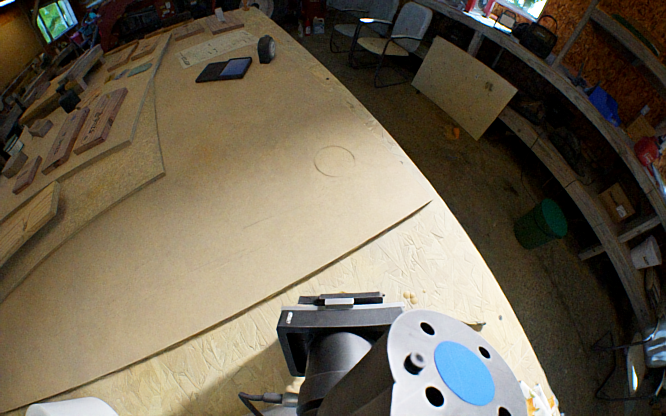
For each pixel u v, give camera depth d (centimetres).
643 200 104.6
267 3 239.7
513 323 27.4
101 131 33.2
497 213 154.5
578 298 121.7
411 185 36.7
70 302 20.9
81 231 26.9
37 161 29.1
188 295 25.4
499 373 5.6
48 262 22.7
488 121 176.5
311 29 305.0
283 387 22.4
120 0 127.4
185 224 30.1
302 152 38.2
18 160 27.2
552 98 155.6
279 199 33.4
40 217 20.8
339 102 46.3
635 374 49.0
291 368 16.5
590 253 128.9
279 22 263.6
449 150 182.2
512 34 134.0
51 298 20.0
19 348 12.8
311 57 59.4
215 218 31.0
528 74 181.5
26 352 13.3
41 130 33.5
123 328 21.5
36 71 132.4
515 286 126.3
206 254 28.3
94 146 33.4
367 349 13.4
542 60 109.5
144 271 25.9
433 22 249.5
